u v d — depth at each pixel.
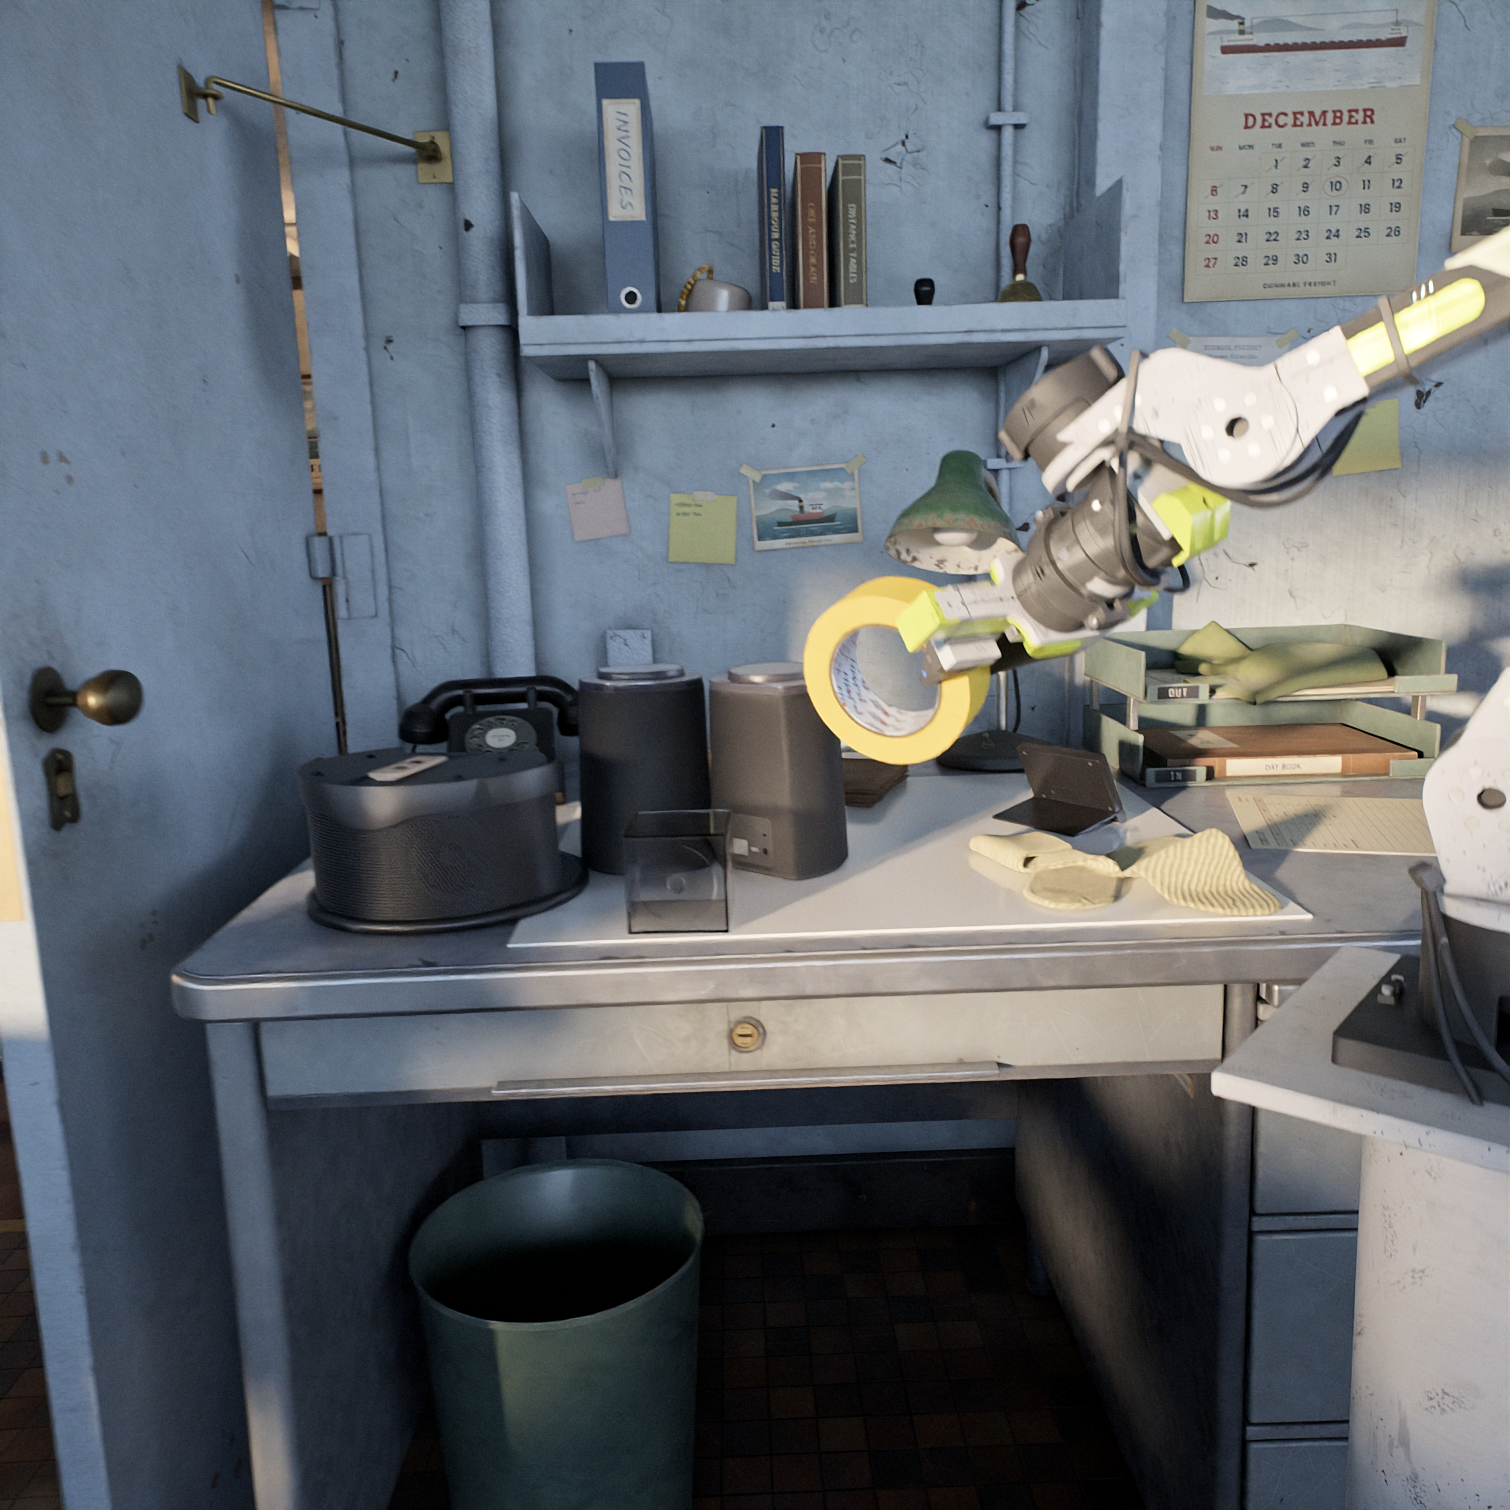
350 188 1.606
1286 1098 0.600
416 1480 1.420
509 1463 1.179
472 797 0.955
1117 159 1.553
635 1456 1.204
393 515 1.688
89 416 1.081
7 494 0.956
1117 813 1.212
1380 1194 0.647
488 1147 1.860
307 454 1.630
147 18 1.229
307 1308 1.022
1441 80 1.622
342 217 1.611
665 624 1.724
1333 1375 0.995
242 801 1.376
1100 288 1.490
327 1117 1.081
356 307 1.631
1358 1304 0.681
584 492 1.688
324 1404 1.056
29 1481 1.446
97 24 1.130
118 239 1.148
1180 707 1.611
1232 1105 0.953
